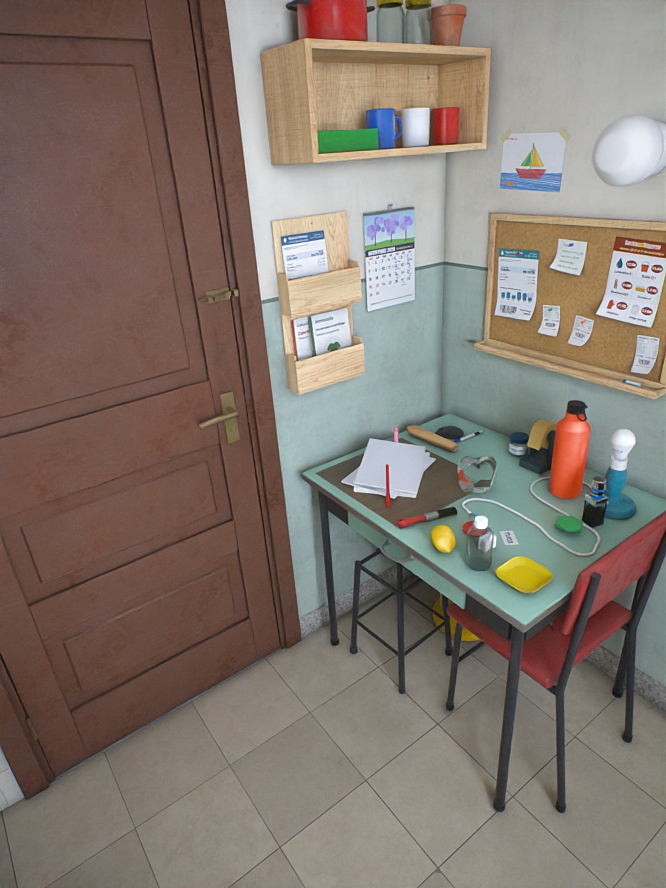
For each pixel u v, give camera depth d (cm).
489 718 188.5
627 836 154.5
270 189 156.5
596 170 137.2
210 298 155.2
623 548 133.7
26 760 168.4
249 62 142.4
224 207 150.4
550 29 149.2
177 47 131.9
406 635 222.6
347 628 227.7
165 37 129.9
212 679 204.1
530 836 156.0
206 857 156.1
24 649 158.4
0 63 114.9
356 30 136.0
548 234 166.8
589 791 165.7
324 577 221.2
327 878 149.9
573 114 151.2
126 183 135.5
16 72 116.7
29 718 164.8
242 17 138.0
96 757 184.5
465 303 201.4
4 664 158.9
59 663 167.5
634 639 164.7
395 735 185.1
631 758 173.6
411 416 220.3
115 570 167.0
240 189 150.0
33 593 155.8
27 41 116.7
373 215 178.7
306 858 154.4
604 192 151.1
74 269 135.0
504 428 204.9
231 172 147.1
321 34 135.0
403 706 194.5
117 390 151.1
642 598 157.5
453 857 152.5
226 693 203.5
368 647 218.4
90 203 132.4
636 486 170.1
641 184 143.2
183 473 170.2
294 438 190.0
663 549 148.0
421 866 151.1
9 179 121.9
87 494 155.6
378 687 201.9
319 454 198.9
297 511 201.6
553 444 178.1
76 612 164.0
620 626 162.8
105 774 179.1
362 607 237.6
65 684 171.0
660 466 162.1
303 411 188.5
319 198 166.2
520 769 172.7
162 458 164.0
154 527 170.4
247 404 174.6
